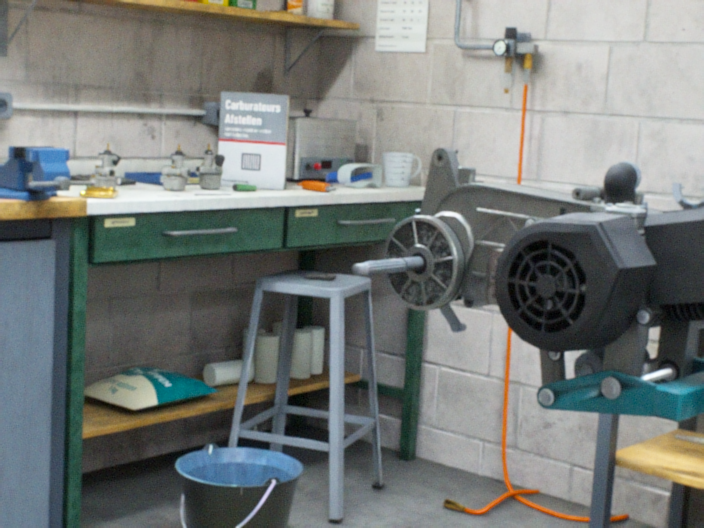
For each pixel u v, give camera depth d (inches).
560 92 144.58
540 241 49.13
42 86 136.13
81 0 134.21
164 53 148.29
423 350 160.35
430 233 61.82
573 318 49.33
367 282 141.78
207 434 162.14
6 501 107.68
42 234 108.05
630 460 121.33
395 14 159.54
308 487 147.03
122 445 151.37
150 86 147.35
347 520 136.43
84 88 140.42
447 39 154.95
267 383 156.05
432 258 61.76
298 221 136.76
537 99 146.68
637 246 48.05
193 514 119.97
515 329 49.76
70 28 137.68
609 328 48.15
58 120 138.05
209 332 160.02
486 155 151.99
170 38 148.68
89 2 136.89
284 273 143.40
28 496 109.38
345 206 142.45
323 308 171.41
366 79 163.70
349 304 168.23
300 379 159.30
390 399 164.53
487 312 153.64
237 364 154.15
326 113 168.70
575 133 143.63
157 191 128.82
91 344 145.71
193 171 153.40
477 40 152.00
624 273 46.87
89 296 144.55
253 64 159.69
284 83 164.45
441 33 155.21
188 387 143.10
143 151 147.82
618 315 48.02
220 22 154.41
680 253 48.47
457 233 61.47
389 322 163.81
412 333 157.82
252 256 164.15
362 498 144.16
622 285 47.16
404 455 159.99
